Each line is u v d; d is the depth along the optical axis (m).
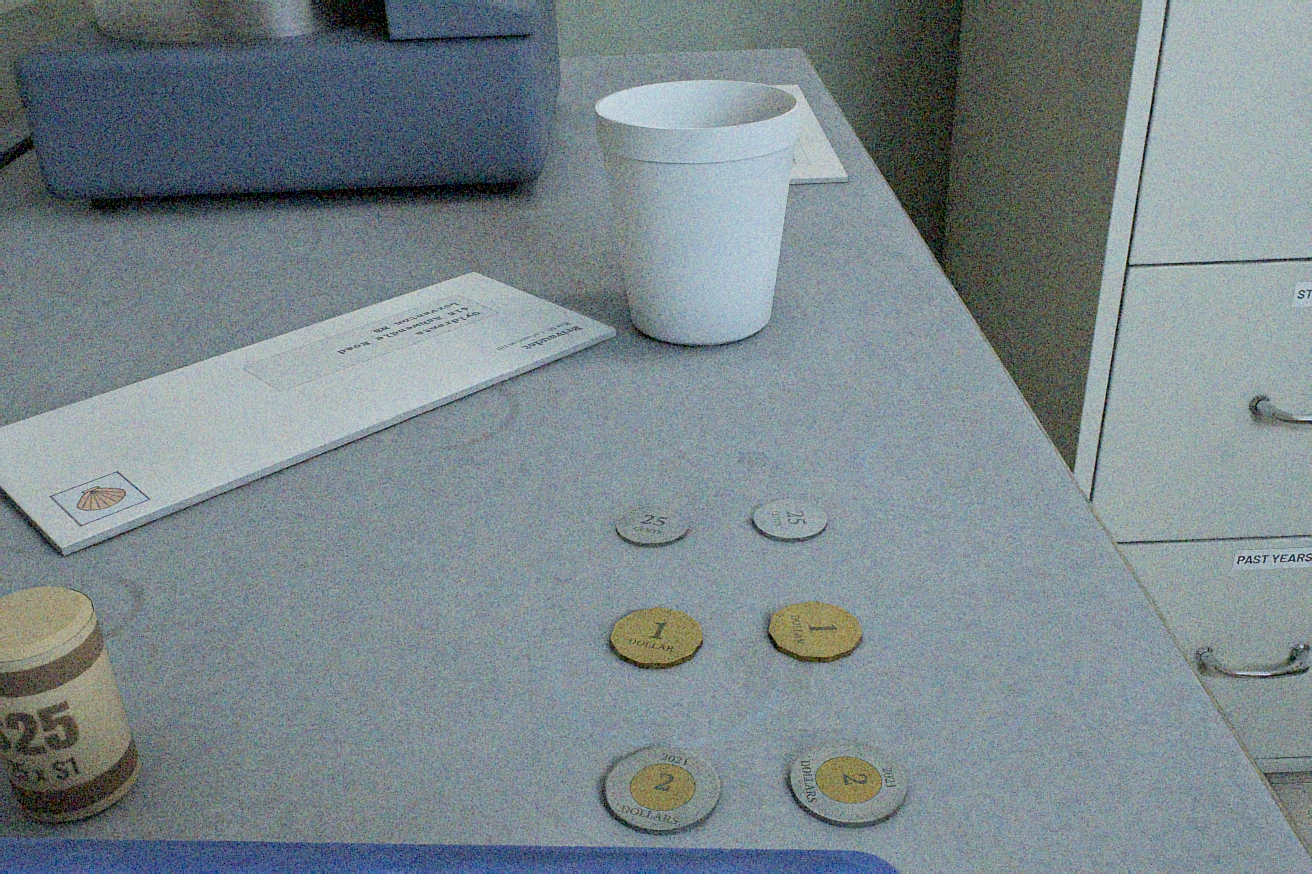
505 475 0.443
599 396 0.496
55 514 0.421
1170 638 0.349
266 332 0.565
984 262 1.618
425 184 0.723
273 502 0.432
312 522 0.419
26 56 0.687
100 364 0.540
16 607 0.291
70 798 0.296
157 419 0.482
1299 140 1.145
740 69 1.015
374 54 0.686
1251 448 1.298
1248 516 1.338
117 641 0.364
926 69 1.725
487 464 0.450
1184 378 1.258
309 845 0.189
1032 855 0.282
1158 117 1.132
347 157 0.712
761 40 1.703
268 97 0.695
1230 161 1.153
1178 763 0.306
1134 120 1.133
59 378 0.529
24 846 0.187
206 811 0.303
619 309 0.574
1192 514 1.336
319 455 0.460
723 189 0.490
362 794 0.306
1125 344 1.239
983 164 1.605
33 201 0.758
